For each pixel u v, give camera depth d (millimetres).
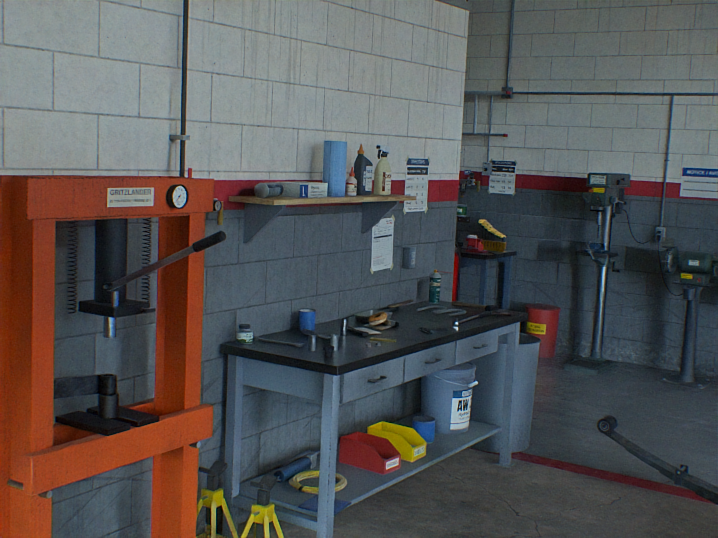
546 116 8873
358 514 4758
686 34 8163
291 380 4174
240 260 4372
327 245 4930
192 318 3503
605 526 4763
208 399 4289
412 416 5725
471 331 4950
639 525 4800
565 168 8812
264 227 4322
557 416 6734
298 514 4182
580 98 8690
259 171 4419
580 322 8843
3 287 2994
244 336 4274
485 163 9184
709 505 5133
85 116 3559
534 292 9062
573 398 7261
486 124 9199
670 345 8423
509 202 9131
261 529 3974
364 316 4988
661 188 8365
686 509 5055
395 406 5680
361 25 4980
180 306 3544
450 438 5321
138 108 3769
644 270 8495
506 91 8883
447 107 5828
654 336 8491
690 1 8127
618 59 8483
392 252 5468
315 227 4827
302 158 4679
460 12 5839
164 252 3555
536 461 5715
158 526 3681
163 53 3849
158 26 3813
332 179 4603
